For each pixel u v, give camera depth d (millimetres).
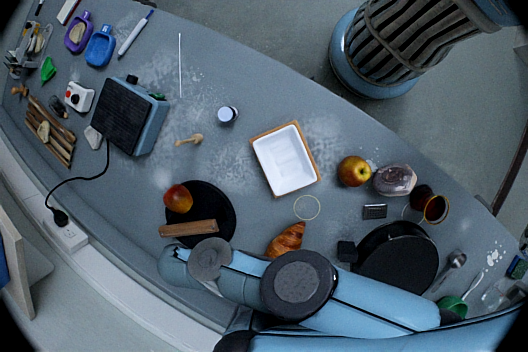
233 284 81
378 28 672
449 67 1200
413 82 1059
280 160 521
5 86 664
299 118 526
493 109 1182
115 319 424
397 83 1032
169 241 629
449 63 1195
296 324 64
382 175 481
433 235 524
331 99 509
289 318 65
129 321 442
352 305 57
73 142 606
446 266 531
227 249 91
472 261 516
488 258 506
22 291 242
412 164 505
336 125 517
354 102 1342
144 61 551
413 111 1295
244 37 1362
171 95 557
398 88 1072
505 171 1232
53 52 591
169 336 443
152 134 540
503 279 506
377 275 494
